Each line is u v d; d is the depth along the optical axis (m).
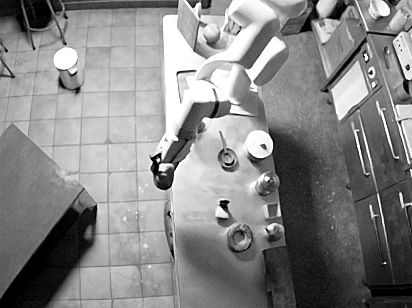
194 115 0.914
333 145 2.528
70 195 1.702
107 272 1.999
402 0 1.984
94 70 2.473
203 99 0.898
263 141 1.279
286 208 2.302
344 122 2.337
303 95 2.648
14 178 1.685
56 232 1.885
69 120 2.309
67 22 2.595
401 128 1.712
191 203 1.256
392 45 1.927
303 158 2.453
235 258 1.206
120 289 1.975
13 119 2.251
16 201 1.646
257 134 1.309
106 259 2.026
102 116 2.354
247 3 0.834
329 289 2.139
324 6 2.618
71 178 1.734
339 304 2.110
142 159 2.286
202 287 1.155
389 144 1.795
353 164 2.240
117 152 2.279
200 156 1.325
